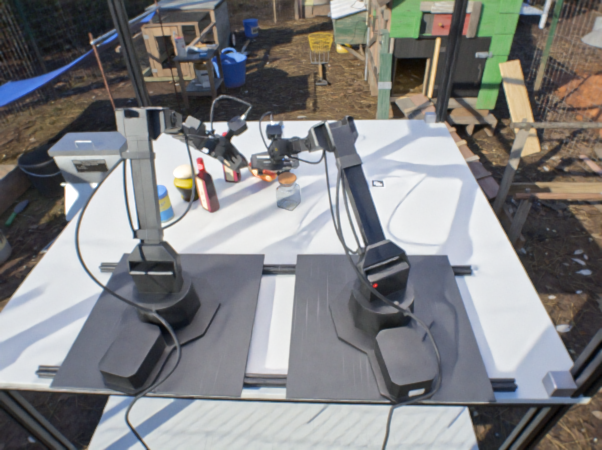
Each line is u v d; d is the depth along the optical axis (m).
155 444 1.248
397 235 1.075
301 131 1.593
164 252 0.756
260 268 0.960
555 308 1.882
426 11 2.779
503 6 2.712
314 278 0.927
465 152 2.773
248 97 4.146
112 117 3.908
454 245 1.035
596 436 1.416
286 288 0.941
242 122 1.098
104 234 1.128
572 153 3.022
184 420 1.307
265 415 1.312
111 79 4.824
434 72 3.026
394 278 0.749
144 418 1.316
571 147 3.084
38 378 0.776
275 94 4.185
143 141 0.706
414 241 1.053
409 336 0.730
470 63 2.978
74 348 0.799
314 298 0.880
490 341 0.805
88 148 2.112
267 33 6.328
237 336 0.809
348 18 4.099
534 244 2.239
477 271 0.959
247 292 0.901
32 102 4.369
